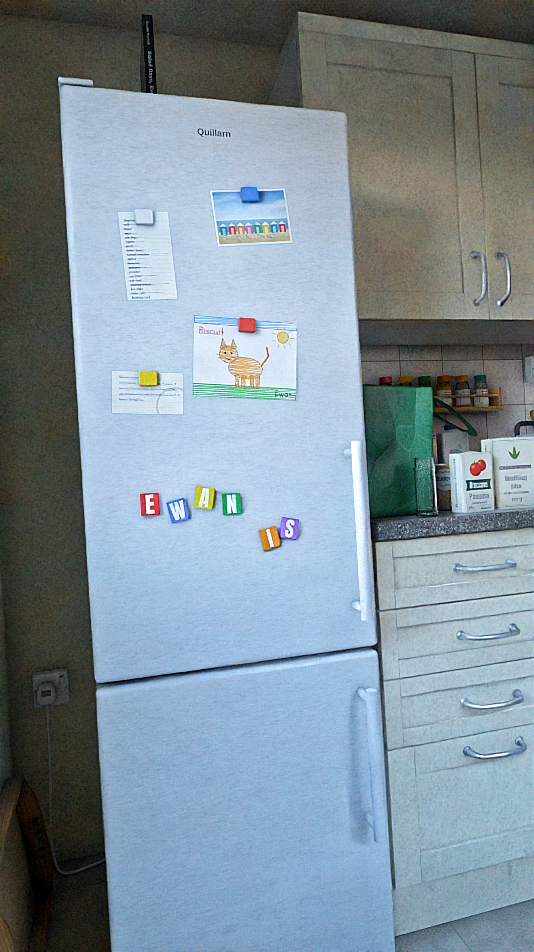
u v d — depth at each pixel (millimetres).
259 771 1152
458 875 1360
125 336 1098
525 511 1315
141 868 1095
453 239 1624
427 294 1594
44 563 1653
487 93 1646
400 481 1350
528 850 1331
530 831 1333
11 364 1637
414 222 1596
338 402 1200
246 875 1144
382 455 1341
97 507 1082
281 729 1164
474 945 1285
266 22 1726
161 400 1111
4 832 1259
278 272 1171
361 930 1201
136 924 1092
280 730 1163
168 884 1107
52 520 1659
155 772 1103
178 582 1117
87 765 1676
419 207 1600
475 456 1336
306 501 1181
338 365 1200
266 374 1162
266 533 1151
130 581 1096
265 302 1164
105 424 1087
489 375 1997
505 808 1327
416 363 1930
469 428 1526
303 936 1171
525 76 1677
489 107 1647
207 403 1134
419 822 1274
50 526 1658
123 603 1092
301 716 1174
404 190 1589
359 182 1557
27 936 1348
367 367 1888
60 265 1671
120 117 1099
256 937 1147
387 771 1255
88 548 1081
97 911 1454
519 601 1332
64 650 1664
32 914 1425
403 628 1270
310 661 1183
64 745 1661
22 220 1647
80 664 1674
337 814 1191
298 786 1171
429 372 1942
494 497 1369
